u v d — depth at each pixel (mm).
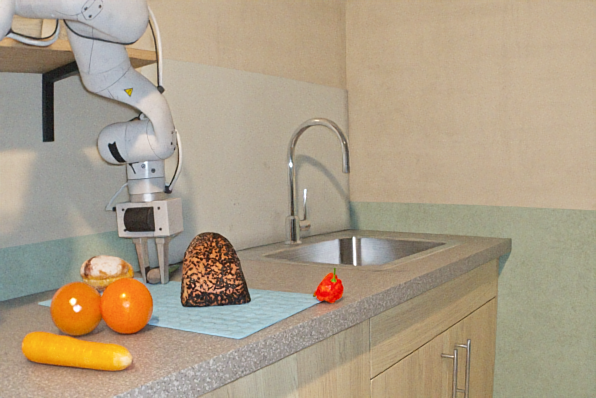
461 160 1751
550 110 1575
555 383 1711
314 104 1748
